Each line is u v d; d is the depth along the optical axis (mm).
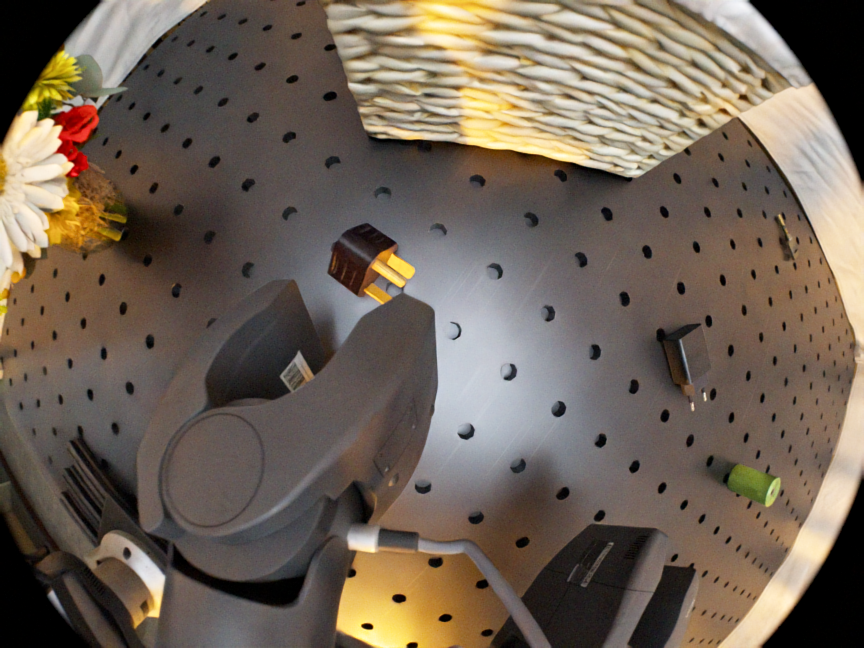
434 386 161
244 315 127
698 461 241
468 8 102
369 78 162
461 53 132
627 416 238
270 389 147
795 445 252
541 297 238
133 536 189
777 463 248
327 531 89
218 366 111
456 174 238
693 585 117
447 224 236
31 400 208
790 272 257
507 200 239
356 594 223
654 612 118
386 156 236
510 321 236
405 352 111
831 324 264
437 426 231
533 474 233
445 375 233
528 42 115
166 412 92
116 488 211
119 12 142
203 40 232
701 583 239
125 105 226
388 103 182
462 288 235
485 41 120
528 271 238
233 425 89
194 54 231
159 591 172
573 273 239
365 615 223
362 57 143
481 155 239
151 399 221
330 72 237
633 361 240
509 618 153
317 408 93
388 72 152
